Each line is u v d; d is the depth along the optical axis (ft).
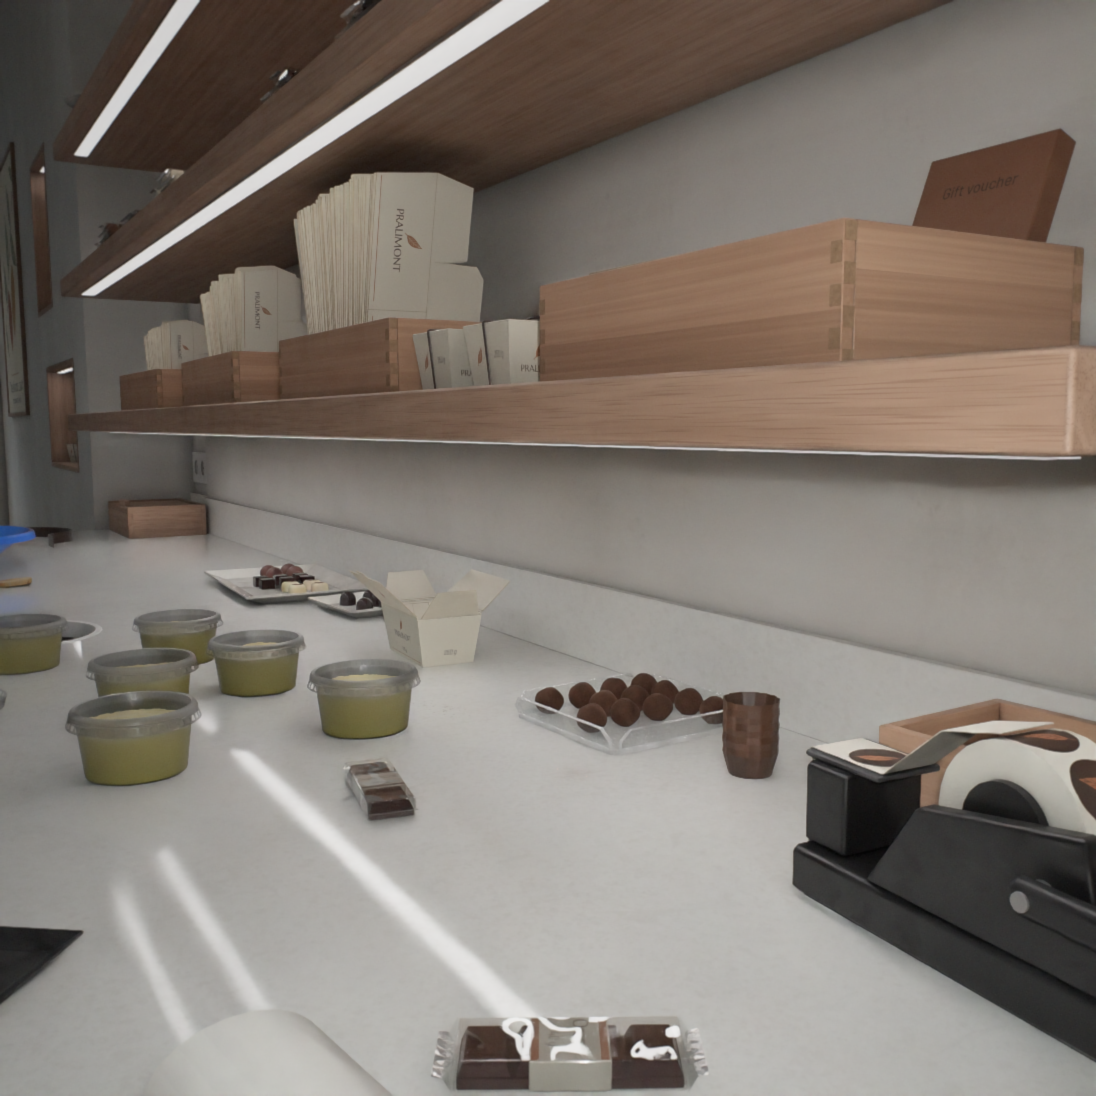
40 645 3.953
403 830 2.406
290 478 7.169
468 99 3.337
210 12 5.317
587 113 3.493
